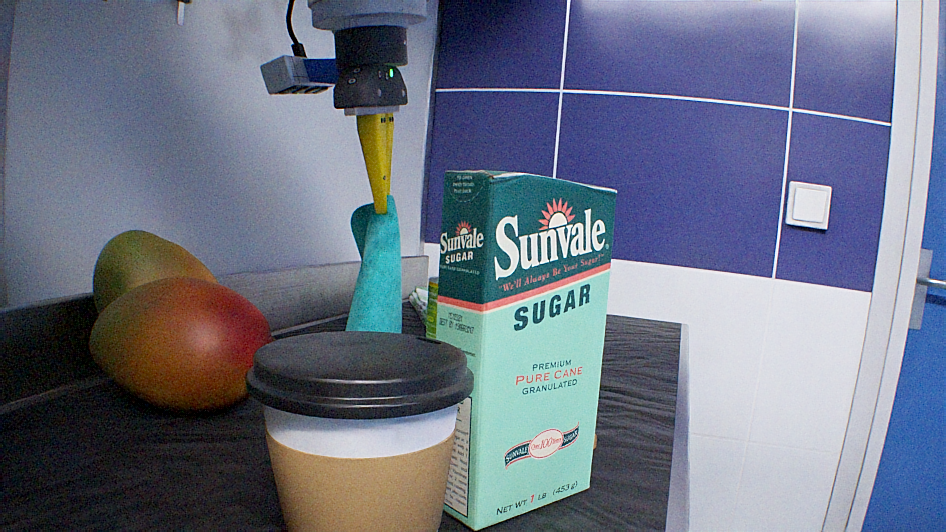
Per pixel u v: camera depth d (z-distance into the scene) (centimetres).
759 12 97.5
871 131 97.5
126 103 47.8
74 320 43.2
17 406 37.4
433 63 111.8
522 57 109.9
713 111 104.0
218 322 38.1
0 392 36.5
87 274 47.5
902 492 125.9
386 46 41.0
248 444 36.6
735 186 106.2
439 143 117.7
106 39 43.3
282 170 74.7
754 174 104.8
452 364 21.4
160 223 55.7
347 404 18.3
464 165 117.5
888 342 104.2
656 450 42.7
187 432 37.2
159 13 48.5
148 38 48.1
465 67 112.9
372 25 39.8
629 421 48.9
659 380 63.6
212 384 37.9
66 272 45.0
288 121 73.7
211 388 38.0
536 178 26.7
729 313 111.6
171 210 56.9
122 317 36.2
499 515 29.8
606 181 111.7
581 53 107.2
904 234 99.5
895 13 91.0
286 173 75.7
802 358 109.9
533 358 28.8
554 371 30.1
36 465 28.7
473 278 26.6
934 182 110.3
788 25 96.8
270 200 73.5
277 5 65.6
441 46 113.0
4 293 38.5
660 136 107.4
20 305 37.7
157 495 28.2
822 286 106.1
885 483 126.5
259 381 19.5
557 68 108.9
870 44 93.8
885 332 104.2
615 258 114.6
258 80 66.0
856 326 106.0
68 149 42.6
